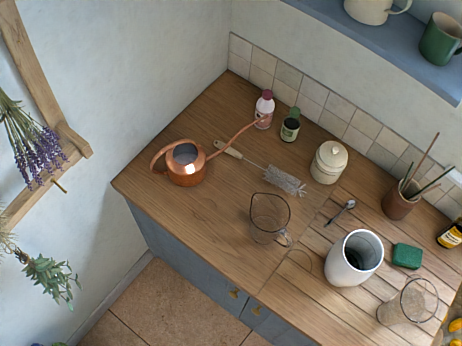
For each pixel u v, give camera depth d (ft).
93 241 4.593
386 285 3.738
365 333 3.508
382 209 4.064
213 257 3.806
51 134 2.262
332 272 3.422
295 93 4.367
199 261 4.456
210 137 4.398
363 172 4.284
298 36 3.729
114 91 3.276
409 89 3.288
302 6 2.636
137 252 6.107
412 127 3.595
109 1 2.534
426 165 3.768
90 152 2.792
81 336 5.968
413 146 3.728
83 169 3.569
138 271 6.530
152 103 3.926
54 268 3.133
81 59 2.685
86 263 4.763
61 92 2.716
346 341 3.474
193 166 3.876
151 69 3.541
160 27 3.244
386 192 4.186
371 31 2.531
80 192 3.747
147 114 3.974
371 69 3.432
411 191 3.935
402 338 3.491
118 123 3.626
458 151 3.362
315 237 3.933
